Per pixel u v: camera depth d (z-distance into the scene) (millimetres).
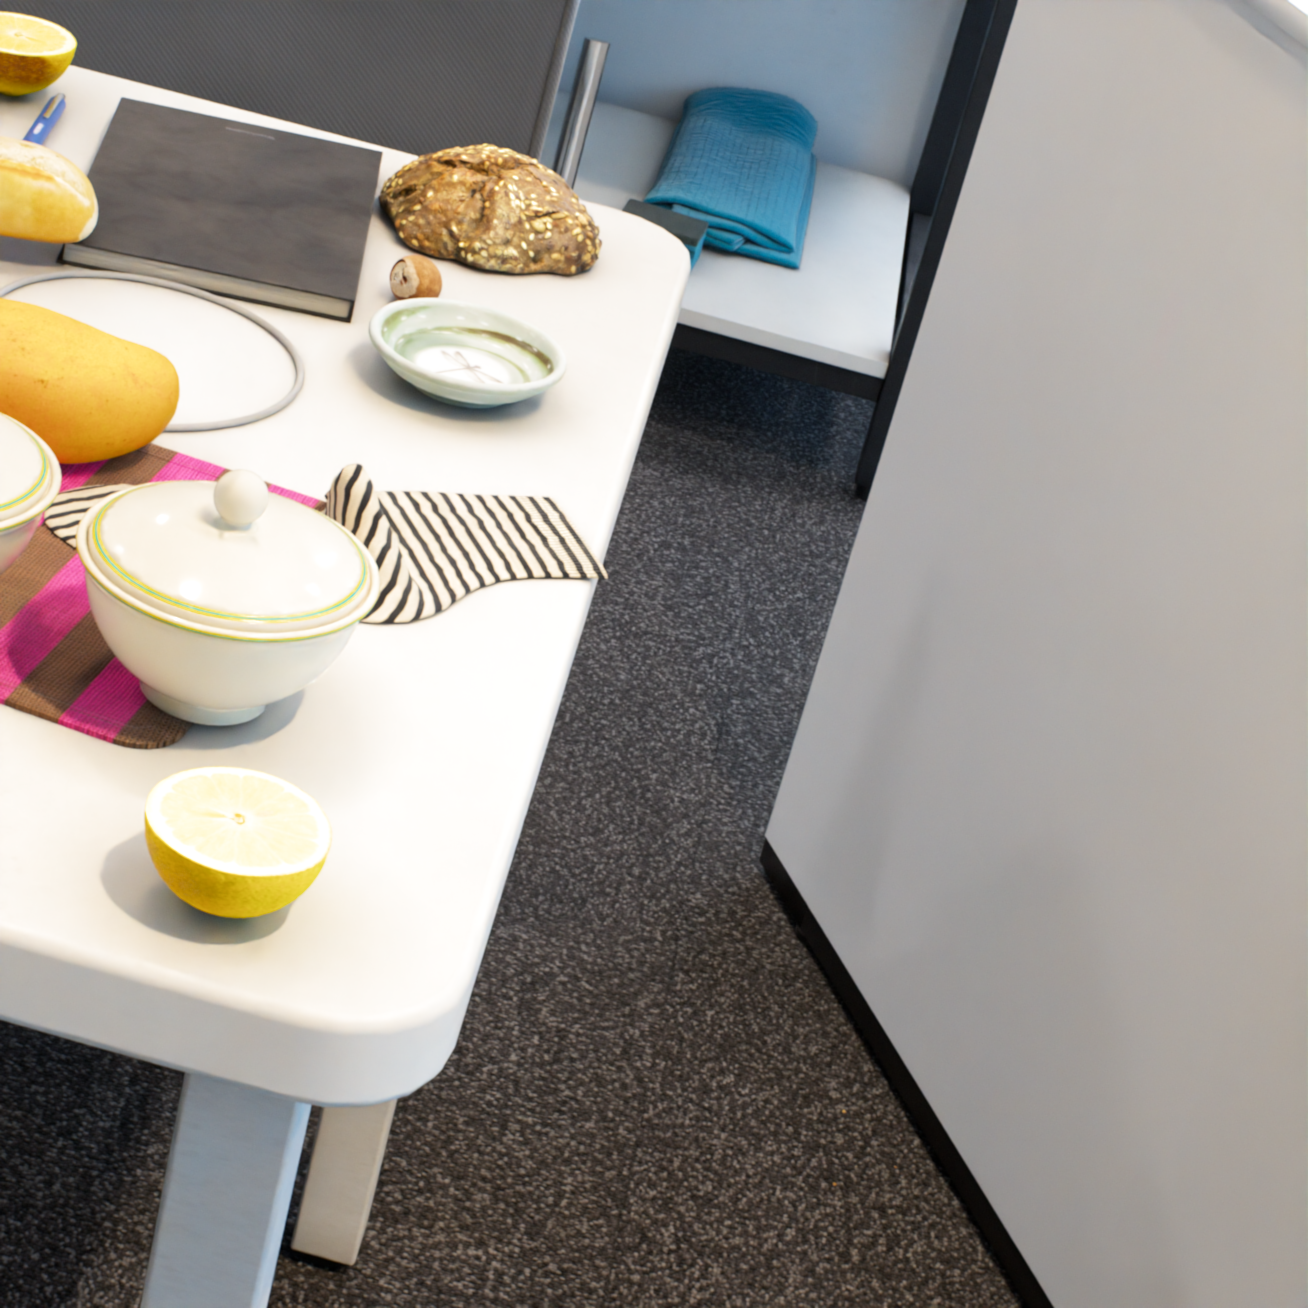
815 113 3613
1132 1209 1963
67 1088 2056
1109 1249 1987
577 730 2637
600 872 2451
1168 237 1957
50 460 1139
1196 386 1923
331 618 1084
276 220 1520
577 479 1374
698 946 2392
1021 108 2136
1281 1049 1816
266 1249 1095
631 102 3635
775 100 3570
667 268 1623
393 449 1356
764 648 2849
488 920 1063
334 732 1138
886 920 2294
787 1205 2134
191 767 1093
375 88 2003
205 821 1004
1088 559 2040
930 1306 2073
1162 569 1955
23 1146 1993
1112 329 2018
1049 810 2078
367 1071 999
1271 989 1828
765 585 2962
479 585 1261
